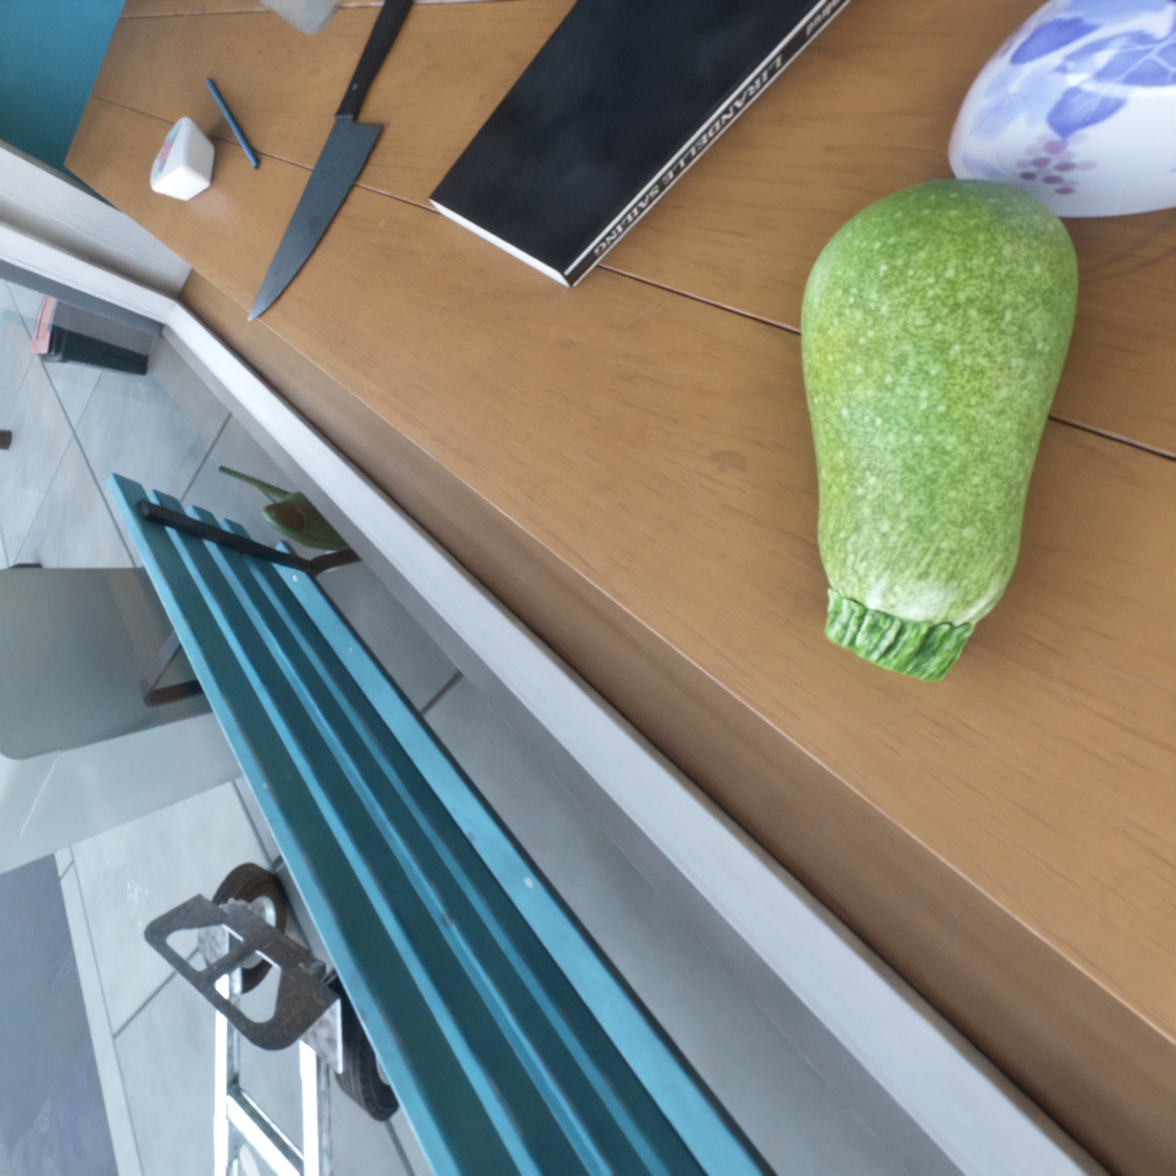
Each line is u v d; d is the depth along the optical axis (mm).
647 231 253
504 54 328
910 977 362
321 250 421
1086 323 161
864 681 181
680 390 233
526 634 559
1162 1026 135
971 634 166
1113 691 148
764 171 224
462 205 307
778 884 396
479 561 629
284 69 504
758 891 403
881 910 375
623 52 255
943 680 169
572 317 271
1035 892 151
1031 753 155
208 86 603
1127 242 158
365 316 375
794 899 389
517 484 277
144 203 689
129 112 787
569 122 269
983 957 343
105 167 821
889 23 204
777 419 208
